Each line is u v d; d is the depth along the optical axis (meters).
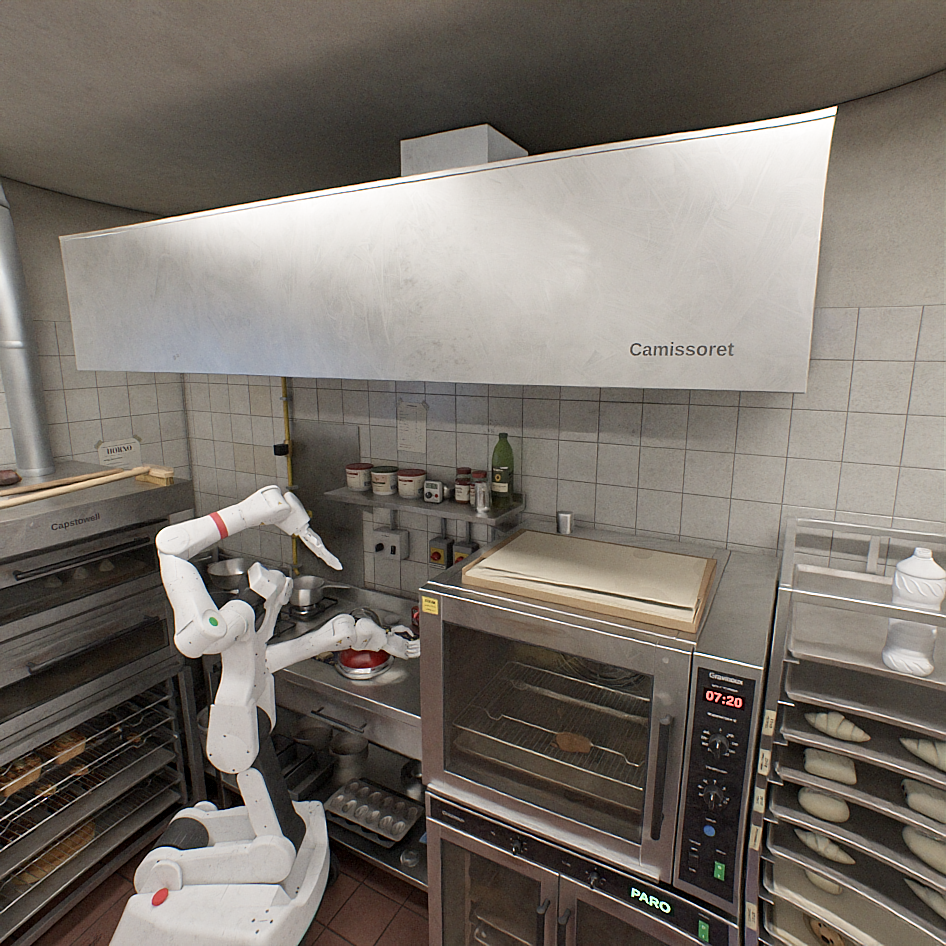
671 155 0.979
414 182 1.218
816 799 1.339
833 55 1.379
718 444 1.921
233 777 2.647
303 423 2.783
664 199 0.996
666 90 1.522
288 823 1.970
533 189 1.101
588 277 1.080
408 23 1.208
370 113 1.684
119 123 1.761
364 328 1.344
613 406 2.063
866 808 1.376
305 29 1.233
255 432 2.960
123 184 2.393
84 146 1.972
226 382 2.998
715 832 1.316
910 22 1.320
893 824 1.343
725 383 1.000
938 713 1.241
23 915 2.156
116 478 2.094
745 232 0.947
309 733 2.960
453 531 2.485
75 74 1.504
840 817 1.322
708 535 1.986
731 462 1.911
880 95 1.585
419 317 1.268
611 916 1.509
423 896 2.276
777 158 0.908
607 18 1.190
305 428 2.782
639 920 1.470
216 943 1.774
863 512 1.756
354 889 2.304
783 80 1.471
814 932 1.414
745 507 1.914
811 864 1.343
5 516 1.774
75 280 1.859
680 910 1.409
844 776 1.302
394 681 2.149
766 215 0.929
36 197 2.493
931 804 1.237
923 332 1.613
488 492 2.145
